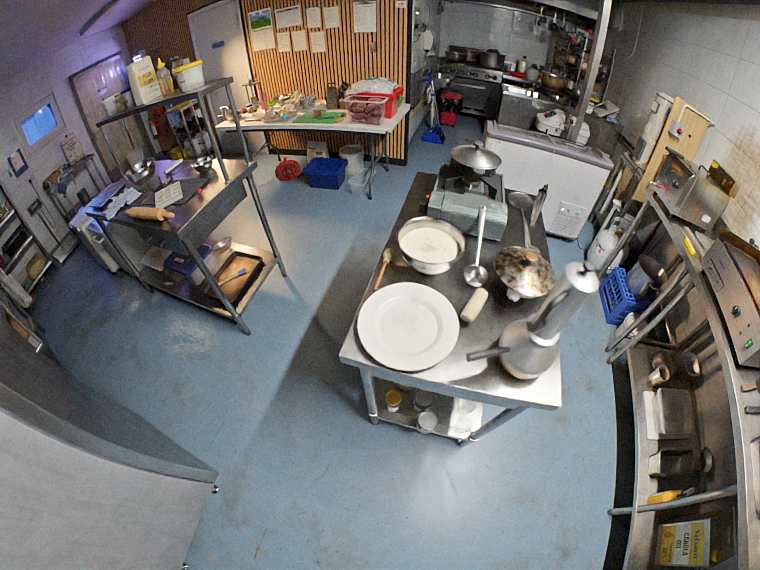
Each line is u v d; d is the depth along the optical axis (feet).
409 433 4.334
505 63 11.948
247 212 8.369
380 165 10.058
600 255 6.080
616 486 3.247
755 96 1.547
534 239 3.023
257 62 8.076
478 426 3.667
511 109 8.961
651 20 4.254
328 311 5.953
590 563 2.405
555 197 6.369
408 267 2.750
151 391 4.556
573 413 4.319
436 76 11.248
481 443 4.158
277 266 6.816
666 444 2.901
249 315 5.874
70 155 6.924
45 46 2.977
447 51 11.936
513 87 9.335
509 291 2.282
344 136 9.729
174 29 7.057
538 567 2.614
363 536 3.237
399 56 7.097
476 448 4.109
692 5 2.193
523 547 2.911
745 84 1.699
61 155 6.715
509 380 1.986
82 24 3.649
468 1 10.330
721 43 1.891
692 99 3.655
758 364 1.409
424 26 8.077
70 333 5.229
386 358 2.079
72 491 1.053
